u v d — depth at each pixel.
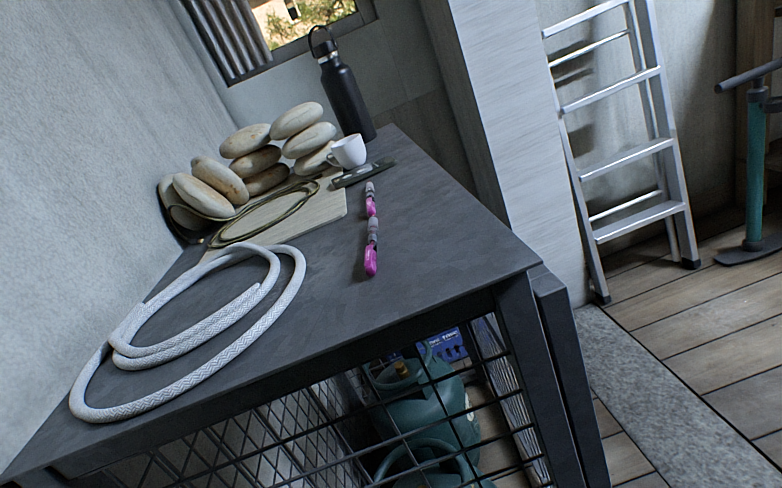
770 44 1.339
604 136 1.499
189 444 0.529
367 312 0.322
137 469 0.470
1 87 0.504
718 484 0.904
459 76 1.229
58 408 0.388
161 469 0.503
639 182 1.597
